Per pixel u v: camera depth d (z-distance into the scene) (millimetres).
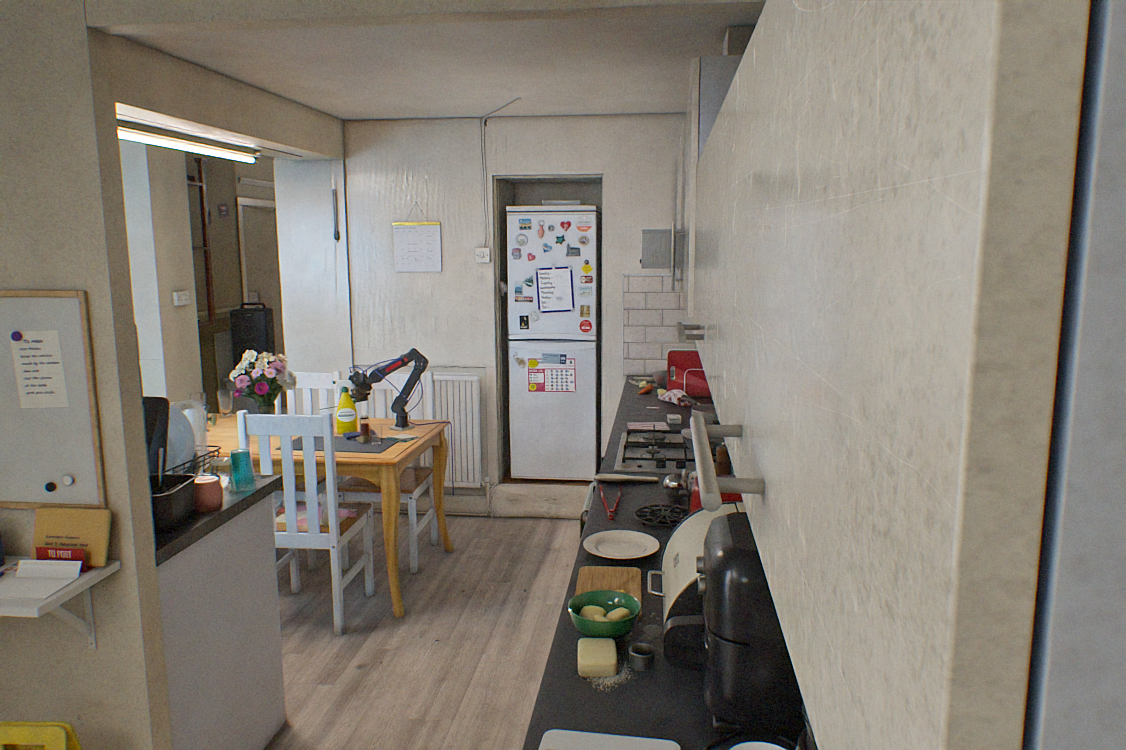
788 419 412
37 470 2047
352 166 4912
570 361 5030
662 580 1916
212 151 3906
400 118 4819
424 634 3609
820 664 322
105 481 2039
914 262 208
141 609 2092
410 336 5037
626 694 1465
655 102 4294
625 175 4737
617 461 2989
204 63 3319
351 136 4884
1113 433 168
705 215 1289
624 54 3186
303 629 3659
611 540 2199
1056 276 166
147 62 3029
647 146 4698
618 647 1634
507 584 4131
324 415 3440
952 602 179
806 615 354
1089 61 163
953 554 178
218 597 2494
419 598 3973
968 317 171
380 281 5004
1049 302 167
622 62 3328
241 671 2638
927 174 199
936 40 194
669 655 1444
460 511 5171
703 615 1454
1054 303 167
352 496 4252
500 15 1786
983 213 166
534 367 5056
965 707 182
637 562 2066
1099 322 165
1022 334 168
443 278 4957
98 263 1950
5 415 2033
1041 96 161
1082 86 160
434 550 4589
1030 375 169
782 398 434
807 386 360
